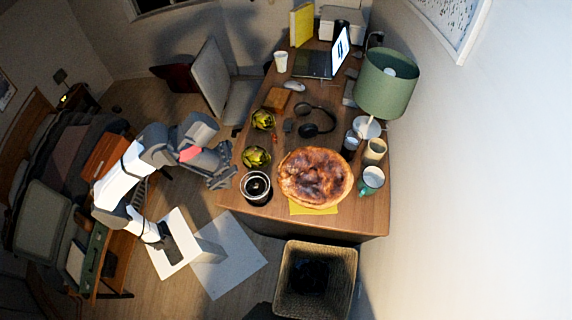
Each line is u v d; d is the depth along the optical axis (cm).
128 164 31.5
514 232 14.6
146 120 200.0
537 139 12.2
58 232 73.2
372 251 75.9
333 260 110.4
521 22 10.3
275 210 68.3
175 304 107.4
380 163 75.3
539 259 8.1
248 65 213.9
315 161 63.8
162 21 166.4
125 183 33.5
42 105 132.1
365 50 119.2
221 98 126.0
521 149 15.6
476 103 27.5
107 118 121.7
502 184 19.4
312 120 87.6
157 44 196.6
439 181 40.2
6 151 78.2
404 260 47.9
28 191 52.4
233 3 147.3
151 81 242.3
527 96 13.5
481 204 24.0
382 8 95.4
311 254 108.5
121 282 98.2
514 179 16.7
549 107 9.2
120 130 134.0
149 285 113.1
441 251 32.6
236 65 214.2
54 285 59.0
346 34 91.6
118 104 225.3
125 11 149.2
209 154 44.1
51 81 139.3
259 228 105.8
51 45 116.5
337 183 61.6
